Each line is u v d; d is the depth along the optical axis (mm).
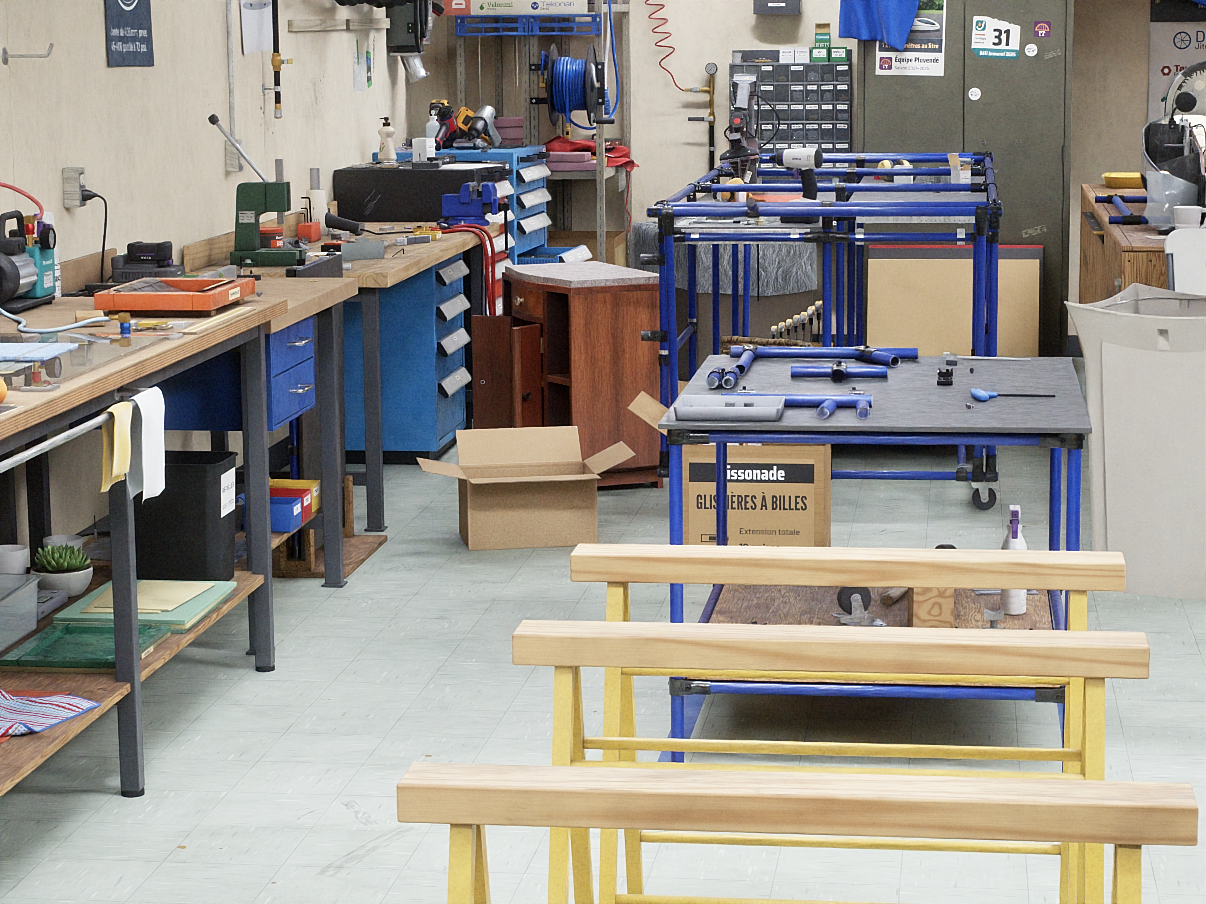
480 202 9728
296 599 7246
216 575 6235
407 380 9347
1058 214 11507
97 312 5836
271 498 7130
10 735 4977
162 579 6242
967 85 11469
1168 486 7094
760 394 5680
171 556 6228
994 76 11448
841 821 2858
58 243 7025
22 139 6748
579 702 3742
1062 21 11373
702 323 11339
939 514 8369
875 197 9567
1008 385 5968
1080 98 11926
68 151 7095
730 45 12093
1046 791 2863
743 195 9327
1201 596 7105
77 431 4731
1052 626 6509
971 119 11490
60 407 4767
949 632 3644
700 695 6178
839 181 10838
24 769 4777
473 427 9955
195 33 8252
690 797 2876
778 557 4160
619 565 4193
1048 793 2856
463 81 11284
